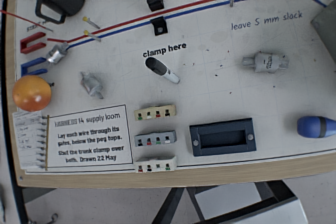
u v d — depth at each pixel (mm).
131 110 341
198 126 301
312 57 265
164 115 300
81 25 373
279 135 277
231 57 297
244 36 292
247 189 763
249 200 760
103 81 357
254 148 270
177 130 318
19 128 417
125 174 342
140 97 336
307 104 267
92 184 361
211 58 305
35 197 571
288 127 273
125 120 343
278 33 278
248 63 275
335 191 924
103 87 356
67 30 382
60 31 388
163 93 325
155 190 1202
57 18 391
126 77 344
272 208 351
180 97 317
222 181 298
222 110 299
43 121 396
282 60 262
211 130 287
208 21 307
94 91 337
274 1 280
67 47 365
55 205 1423
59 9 340
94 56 363
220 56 301
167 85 324
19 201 471
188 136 313
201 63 309
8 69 433
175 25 322
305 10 267
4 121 475
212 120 303
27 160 408
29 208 1508
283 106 276
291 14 273
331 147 256
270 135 280
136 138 312
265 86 283
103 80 357
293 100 272
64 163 379
